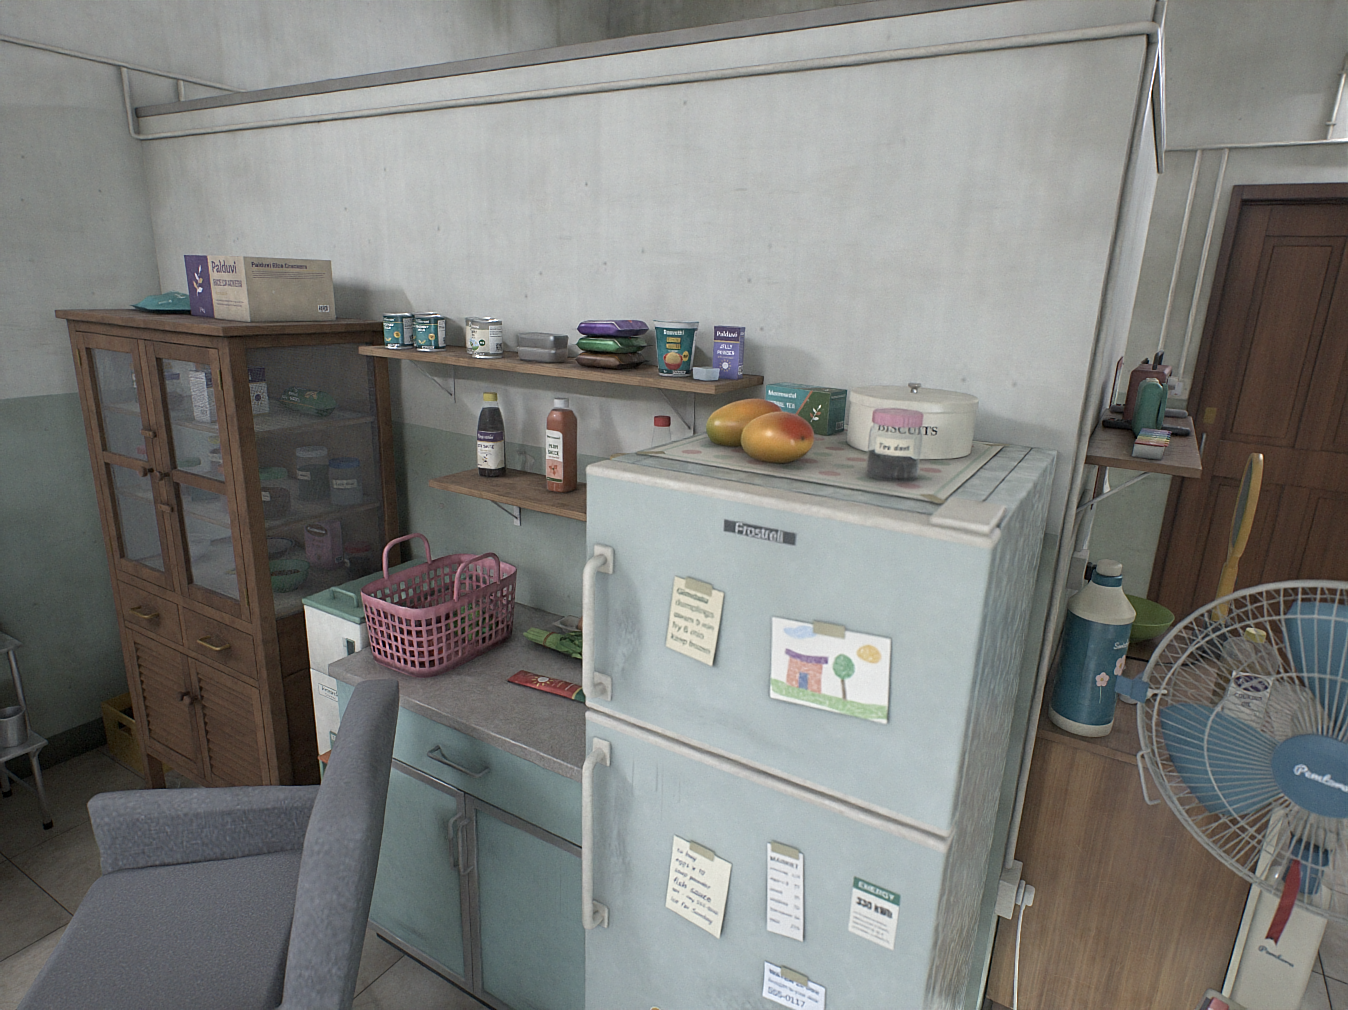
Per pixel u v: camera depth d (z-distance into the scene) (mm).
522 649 1874
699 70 1561
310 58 3028
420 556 2317
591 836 1202
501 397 2018
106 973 1288
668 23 4293
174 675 2248
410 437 2228
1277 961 1072
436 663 1725
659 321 1524
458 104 1869
